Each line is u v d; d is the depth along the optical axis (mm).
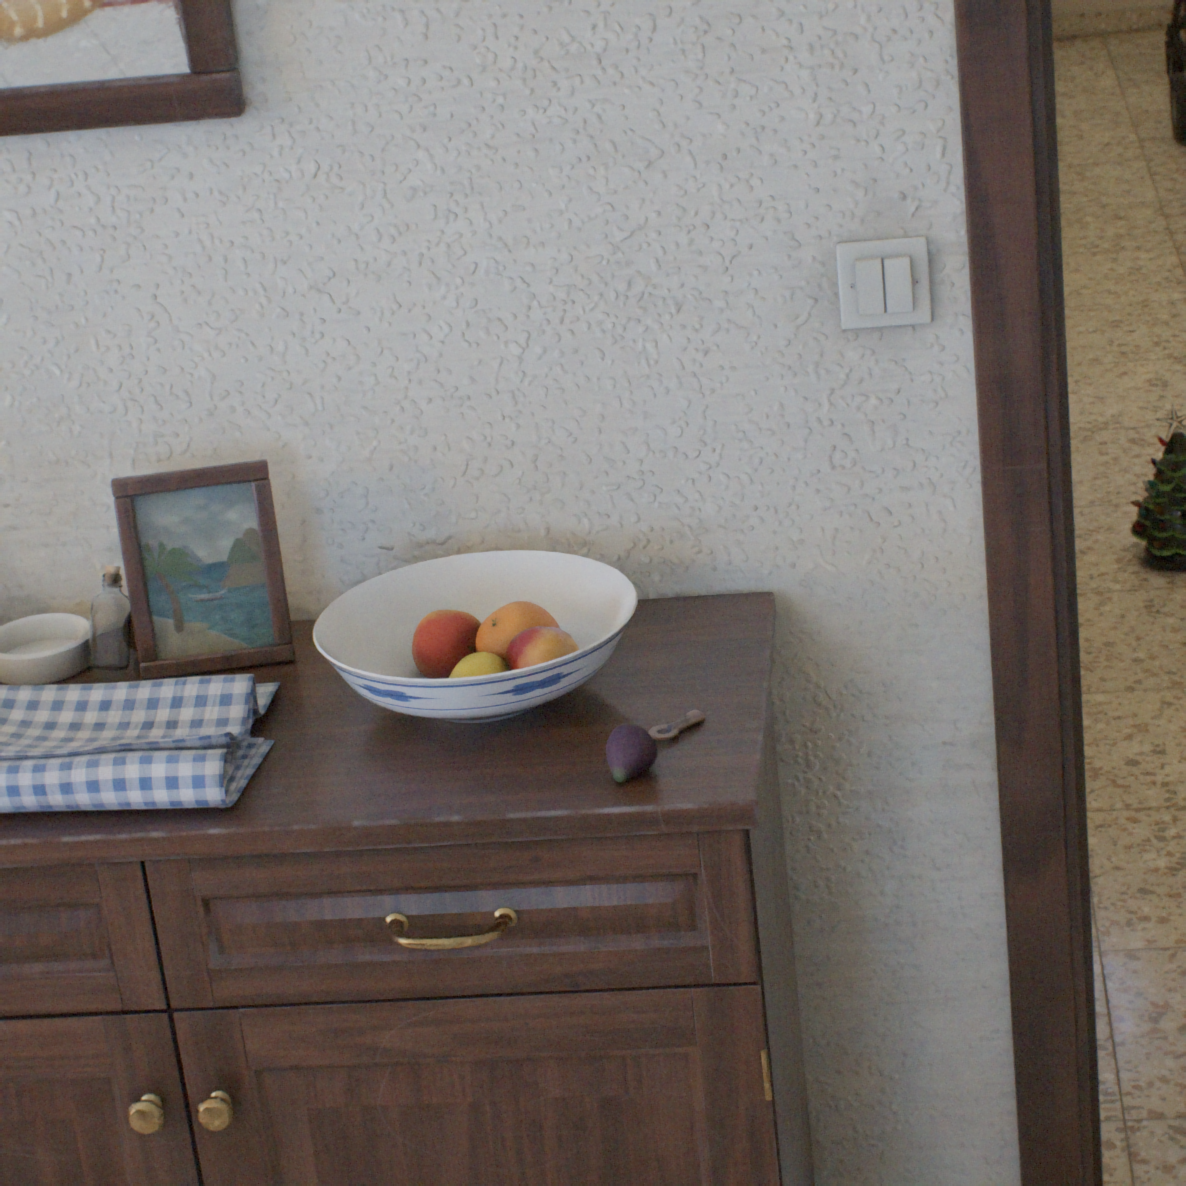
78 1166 2681
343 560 2928
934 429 2824
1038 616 2878
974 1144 3135
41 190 2802
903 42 2681
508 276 2799
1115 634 4750
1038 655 2894
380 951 2571
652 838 2501
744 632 2794
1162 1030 3630
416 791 2545
